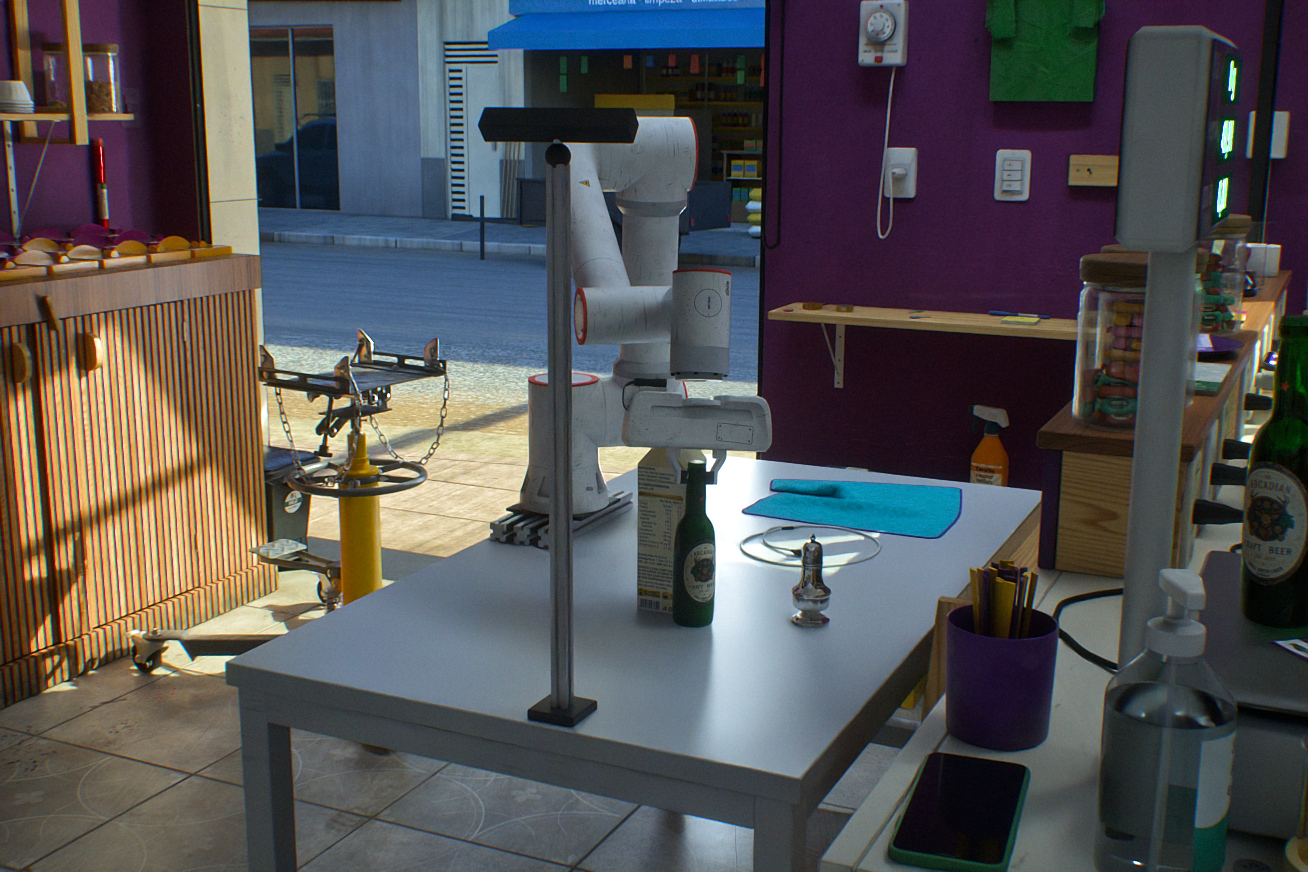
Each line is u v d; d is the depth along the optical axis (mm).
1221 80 912
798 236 3749
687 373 1964
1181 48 854
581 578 2214
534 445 2441
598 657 1894
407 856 2842
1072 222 3458
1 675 3503
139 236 4285
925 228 3607
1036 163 3467
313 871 2783
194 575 4092
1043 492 1561
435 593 2141
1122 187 887
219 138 4602
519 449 6290
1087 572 1557
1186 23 3274
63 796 3079
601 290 2043
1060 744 1137
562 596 1672
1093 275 1523
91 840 2897
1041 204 3480
